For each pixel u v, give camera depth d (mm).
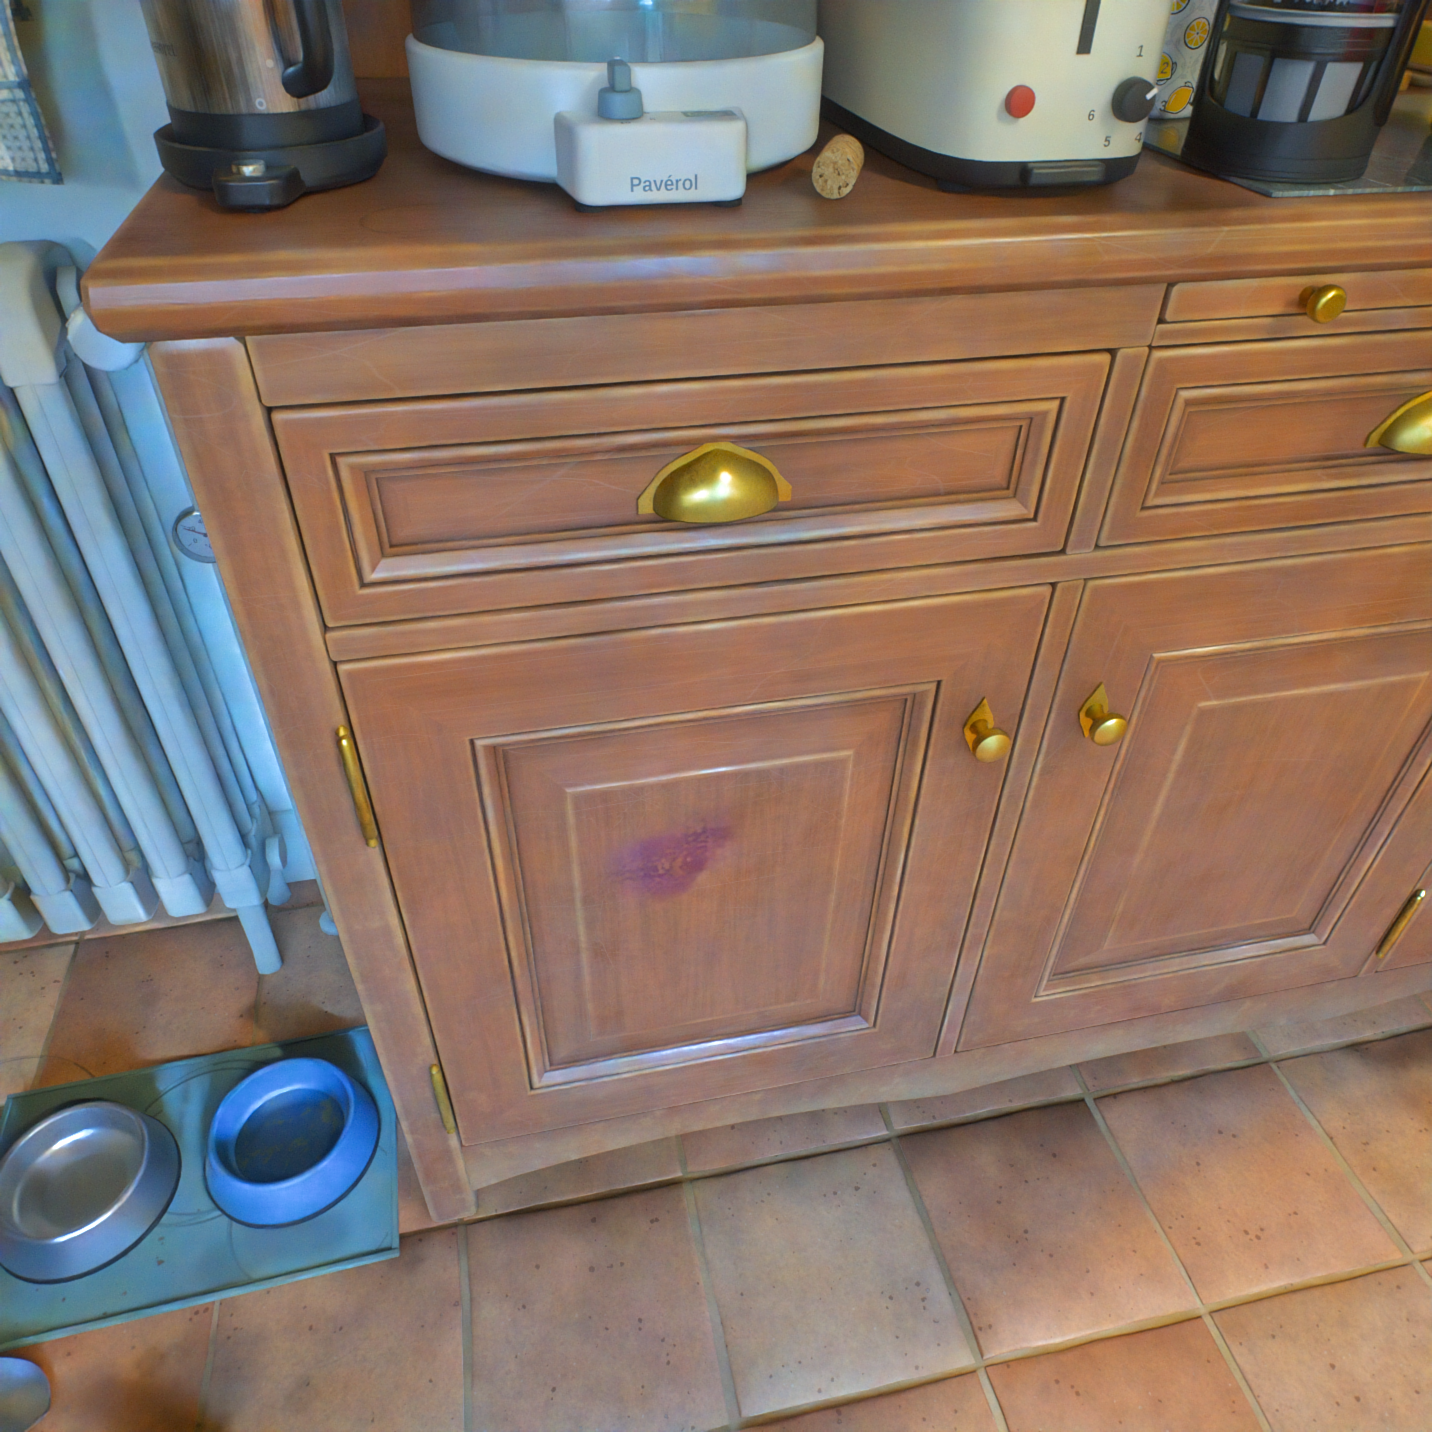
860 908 876
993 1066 1071
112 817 1128
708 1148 1094
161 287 457
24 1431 875
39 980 1245
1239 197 568
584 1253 1010
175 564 1080
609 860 763
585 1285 987
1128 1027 1081
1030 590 687
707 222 514
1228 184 591
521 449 553
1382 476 692
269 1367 931
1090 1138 1108
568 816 728
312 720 630
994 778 793
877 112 607
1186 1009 1083
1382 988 1147
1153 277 556
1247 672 793
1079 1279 998
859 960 922
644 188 515
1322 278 587
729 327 535
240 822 1170
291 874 1358
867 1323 966
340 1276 991
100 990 1234
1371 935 1065
